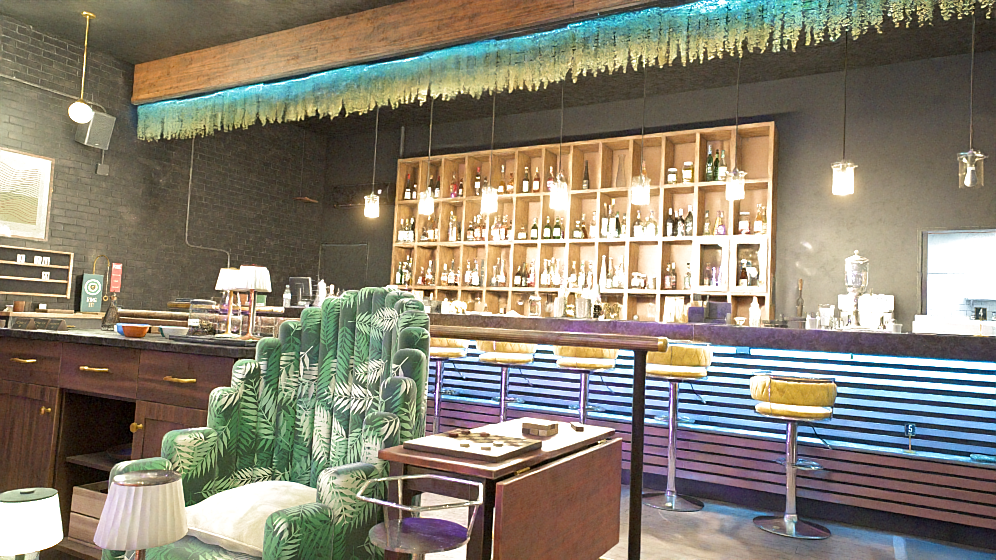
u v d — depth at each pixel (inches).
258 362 80.45
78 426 104.67
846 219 247.89
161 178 293.54
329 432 81.07
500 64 197.87
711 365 169.80
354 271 366.63
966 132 232.41
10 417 108.52
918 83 240.53
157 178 291.94
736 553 123.29
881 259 241.40
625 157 290.13
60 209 258.11
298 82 239.67
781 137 261.29
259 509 63.86
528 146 299.15
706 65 253.03
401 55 218.59
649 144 281.57
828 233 250.41
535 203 309.94
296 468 80.87
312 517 55.27
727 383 167.56
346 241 367.72
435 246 326.05
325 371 81.58
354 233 365.35
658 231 274.66
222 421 76.86
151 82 276.42
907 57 239.19
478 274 322.03
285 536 53.23
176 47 261.72
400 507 43.42
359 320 80.70
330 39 228.41
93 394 99.32
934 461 140.31
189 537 66.28
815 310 250.39
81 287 265.03
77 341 99.90
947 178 233.89
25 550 42.80
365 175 364.86
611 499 73.20
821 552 126.80
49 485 101.70
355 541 58.83
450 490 55.52
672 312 176.02
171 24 240.96
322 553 55.86
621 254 287.37
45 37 253.51
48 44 254.48
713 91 275.67
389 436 62.30
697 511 150.60
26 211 247.68
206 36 249.60
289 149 356.74
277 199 349.88
